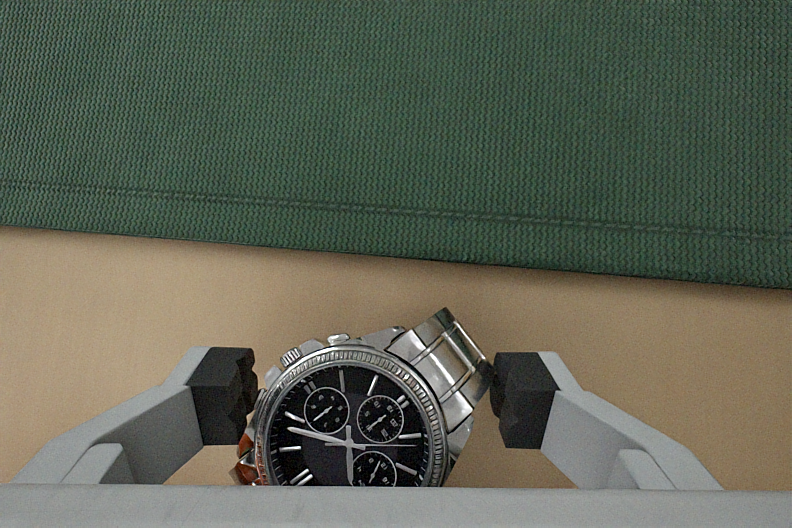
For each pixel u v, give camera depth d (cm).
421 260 13.4
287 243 13.2
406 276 13.4
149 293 14.2
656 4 12.9
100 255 14.6
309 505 5.3
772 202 12.0
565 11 13.2
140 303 14.2
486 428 12.7
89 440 7.1
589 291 12.8
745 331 12.2
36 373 14.4
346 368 8.9
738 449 12.0
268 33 14.2
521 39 13.2
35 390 14.3
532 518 5.1
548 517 5.1
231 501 5.3
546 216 12.6
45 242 14.8
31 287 14.7
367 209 13.2
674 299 12.5
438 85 13.4
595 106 12.8
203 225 13.6
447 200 13.0
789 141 12.1
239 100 14.0
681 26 12.8
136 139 14.3
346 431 8.8
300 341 13.6
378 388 8.8
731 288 12.4
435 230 12.9
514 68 13.2
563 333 12.8
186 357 9.5
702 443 12.1
